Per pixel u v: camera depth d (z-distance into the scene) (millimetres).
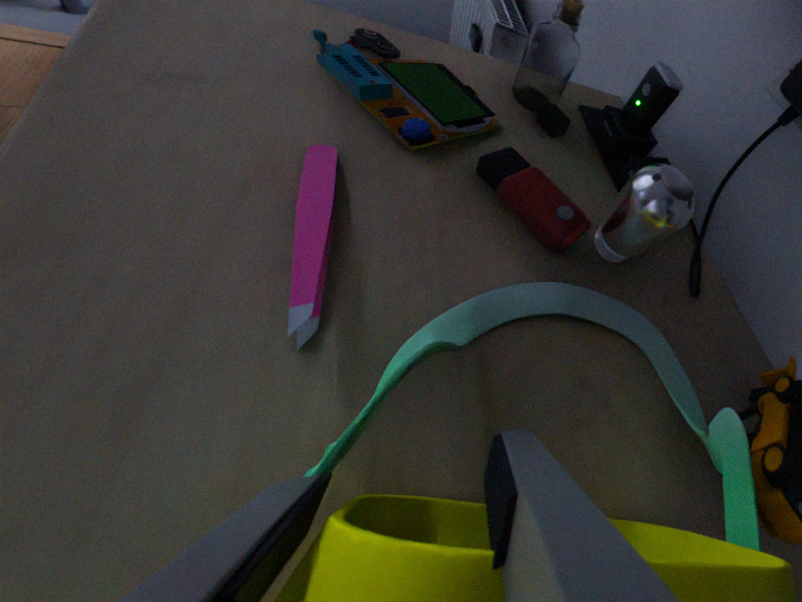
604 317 158
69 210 78
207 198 95
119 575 58
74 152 84
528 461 56
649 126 257
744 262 271
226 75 118
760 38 252
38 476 58
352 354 95
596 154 253
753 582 66
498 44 509
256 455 74
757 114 257
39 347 66
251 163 107
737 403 186
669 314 195
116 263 78
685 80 314
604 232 171
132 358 71
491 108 204
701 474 144
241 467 72
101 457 63
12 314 66
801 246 234
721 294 247
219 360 79
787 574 72
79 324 70
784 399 156
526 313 134
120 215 83
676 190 148
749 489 111
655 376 160
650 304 189
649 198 141
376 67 159
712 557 101
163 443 68
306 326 91
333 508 77
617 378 146
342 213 115
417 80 167
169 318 78
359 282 106
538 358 129
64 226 76
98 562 57
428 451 93
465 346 115
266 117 118
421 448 92
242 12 136
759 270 261
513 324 130
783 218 244
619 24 393
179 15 120
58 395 64
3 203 73
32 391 63
